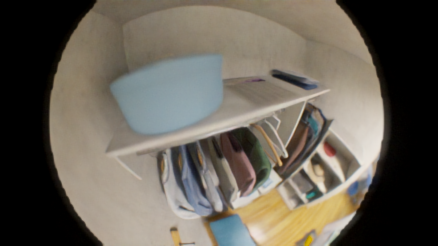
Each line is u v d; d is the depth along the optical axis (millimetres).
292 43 597
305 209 804
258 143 474
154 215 241
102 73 167
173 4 235
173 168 546
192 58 161
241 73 633
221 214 1162
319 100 737
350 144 276
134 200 194
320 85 599
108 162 161
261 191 1065
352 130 327
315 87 487
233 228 618
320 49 484
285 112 521
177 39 393
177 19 323
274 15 344
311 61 676
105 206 66
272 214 994
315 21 172
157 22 292
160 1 173
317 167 672
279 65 695
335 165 418
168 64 142
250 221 989
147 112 177
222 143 723
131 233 74
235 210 1199
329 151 561
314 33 332
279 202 1138
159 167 537
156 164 512
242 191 534
